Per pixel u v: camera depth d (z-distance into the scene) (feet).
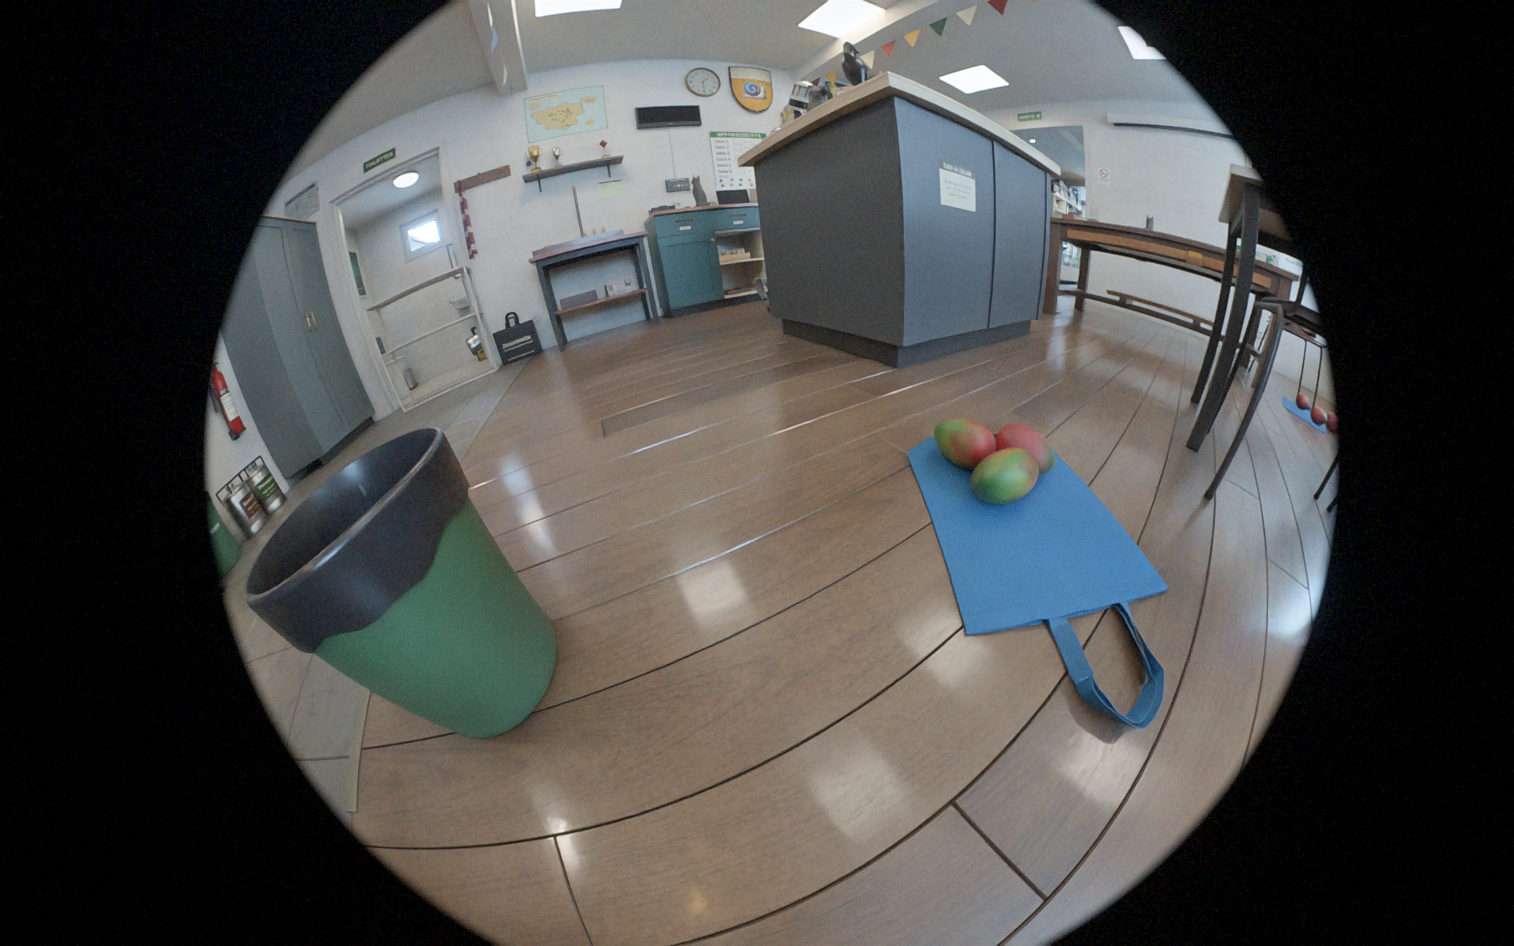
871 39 4.691
